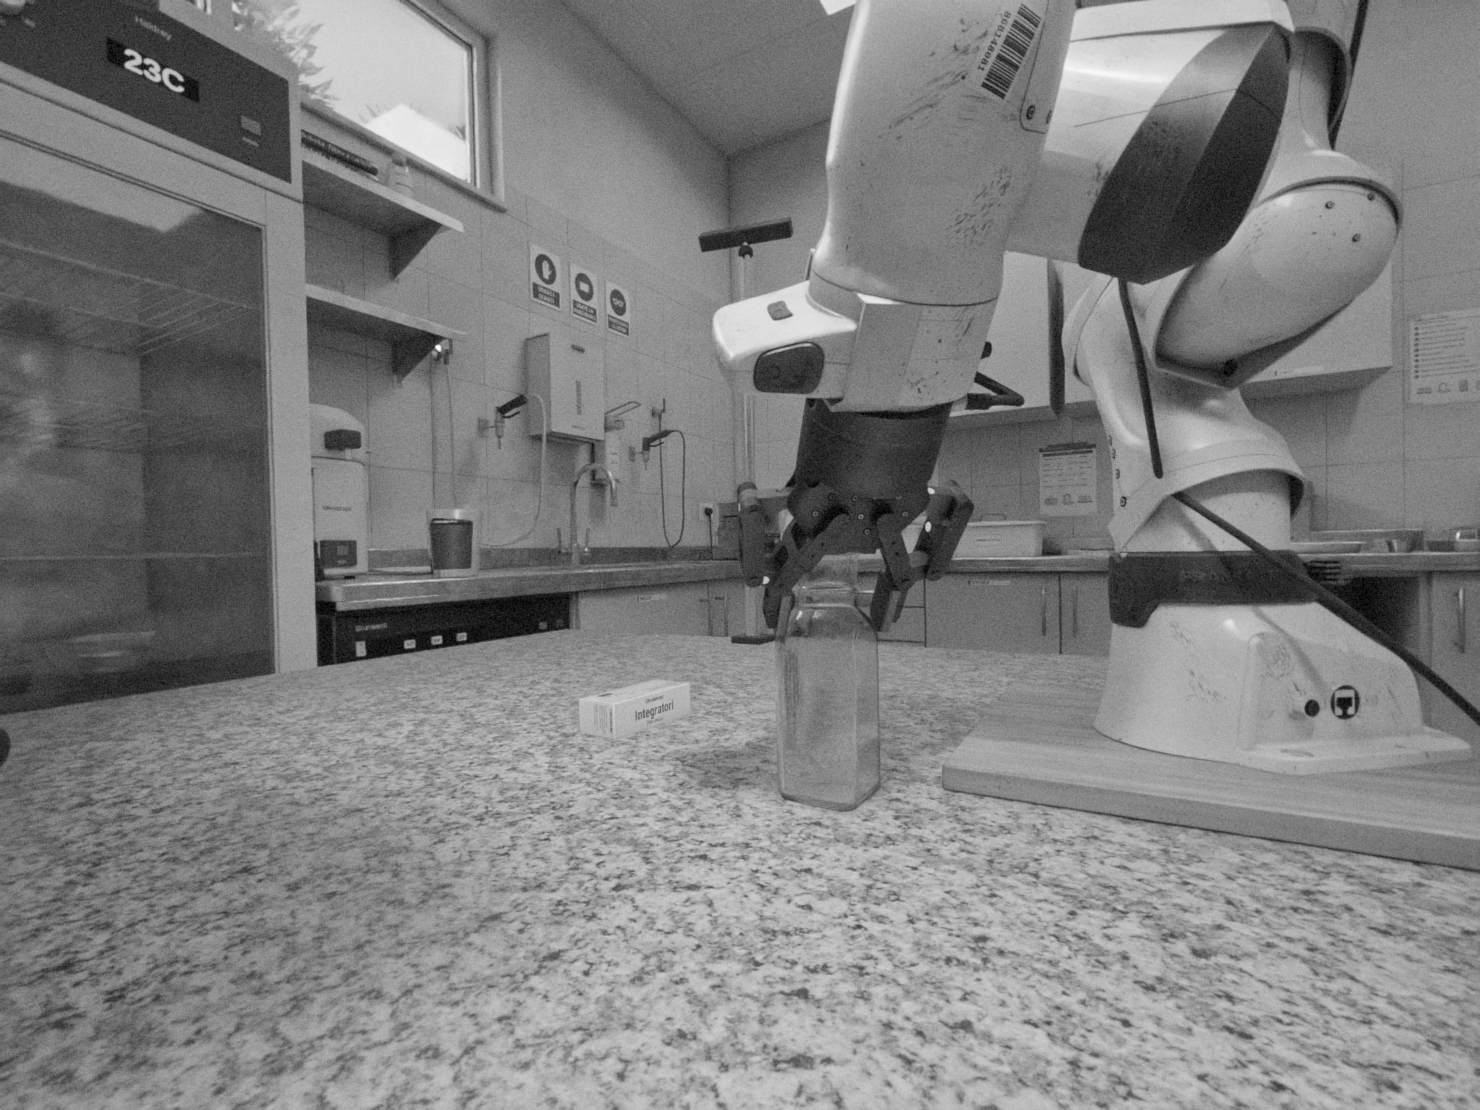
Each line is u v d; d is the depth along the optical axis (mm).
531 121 2434
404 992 264
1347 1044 226
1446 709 1833
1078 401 2521
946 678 868
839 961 278
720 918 312
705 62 2898
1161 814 405
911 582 429
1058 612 2304
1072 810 430
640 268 2958
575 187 2622
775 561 425
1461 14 2222
